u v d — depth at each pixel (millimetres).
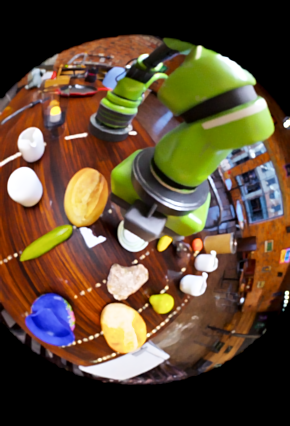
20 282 114
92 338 142
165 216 88
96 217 229
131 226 90
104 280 236
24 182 120
